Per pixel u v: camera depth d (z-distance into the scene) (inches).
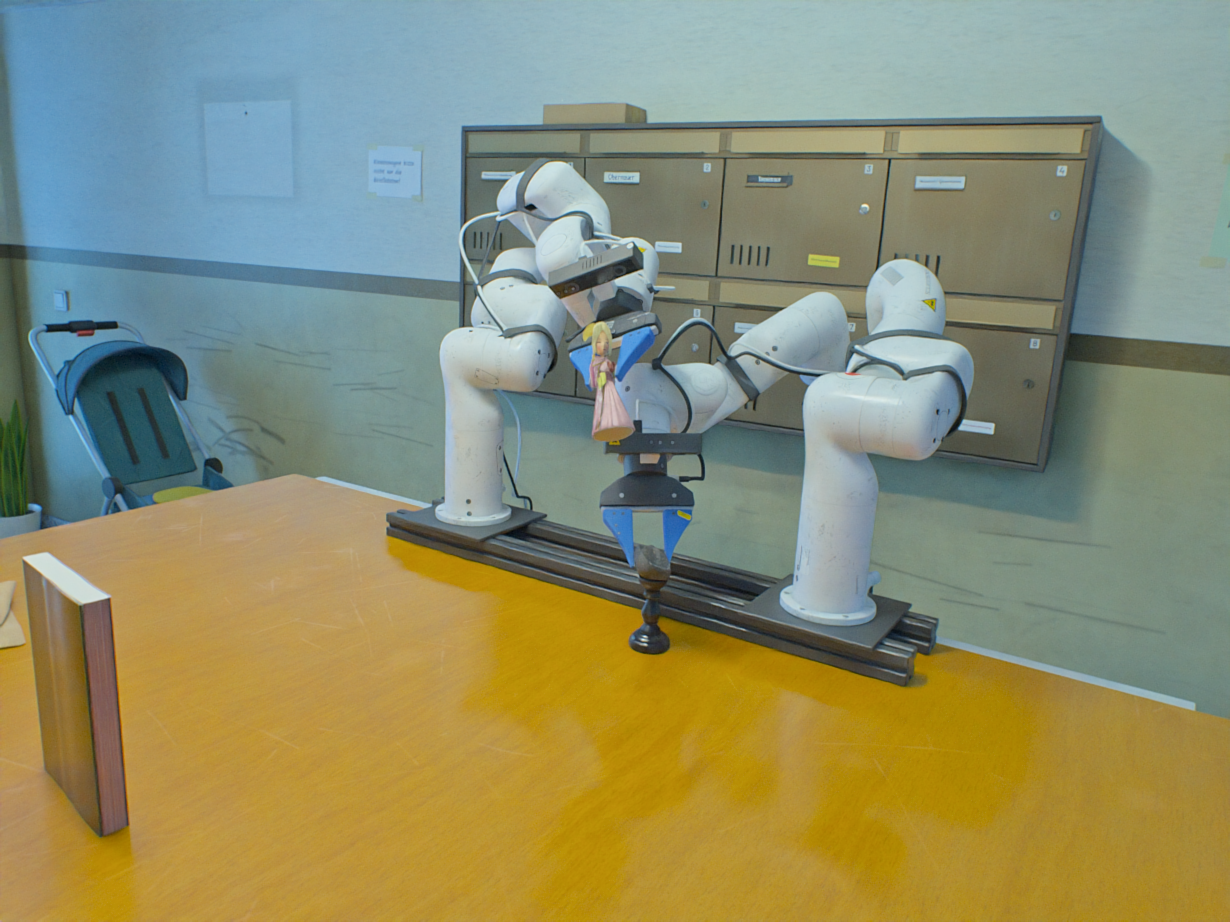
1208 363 73.47
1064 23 74.11
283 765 34.87
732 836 32.05
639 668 44.28
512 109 100.63
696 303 87.72
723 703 41.32
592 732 38.32
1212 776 37.42
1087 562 80.45
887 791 35.21
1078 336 77.64
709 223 85.63
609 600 52.33
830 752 37.74
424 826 31.73
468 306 100.97
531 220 61.35
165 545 57.53
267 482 72.60
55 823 30.89
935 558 86.86
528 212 57.95
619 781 34.96
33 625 32.21
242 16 117.65
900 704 42.07
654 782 35.01
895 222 77.54
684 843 31.54
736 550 96.91
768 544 95.00
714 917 28.14
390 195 110.93
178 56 124.68
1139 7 71.50
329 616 48.35
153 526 60.94
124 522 61.43
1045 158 71.28
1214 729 41.27
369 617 48.48
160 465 126.52
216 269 128.59
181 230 130.71
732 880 29.83
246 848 30.15
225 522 62.49
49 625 30.85
